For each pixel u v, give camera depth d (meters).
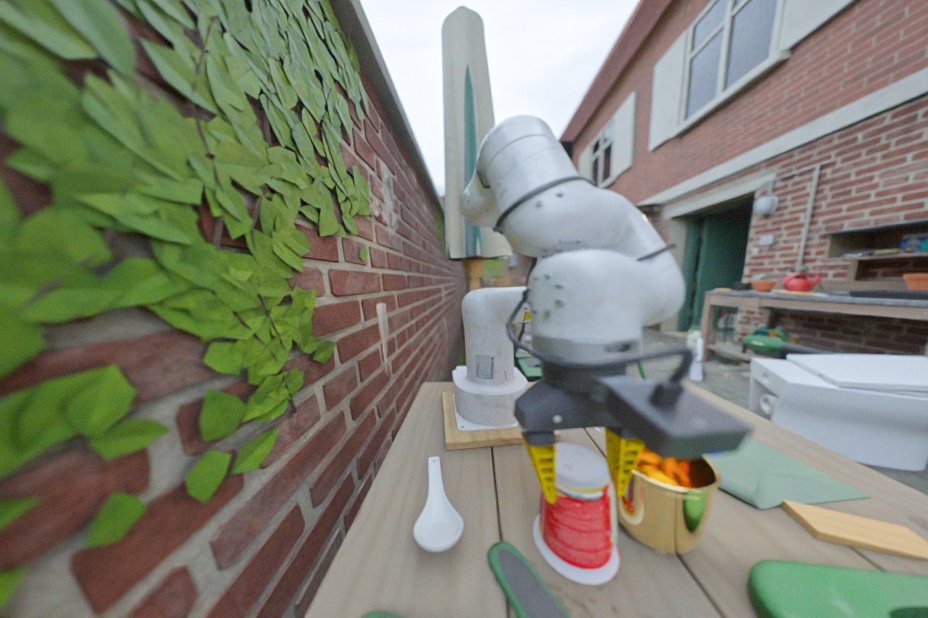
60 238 0.135
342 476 0.409
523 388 0.403
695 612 0.182
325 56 0.401
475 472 0.322
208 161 0.213
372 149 0.602
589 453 0.227
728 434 0.112
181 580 0.186
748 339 1.982
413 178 1.007
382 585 0.205
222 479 0.219
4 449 0.117
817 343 1.942
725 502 0.268
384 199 0.662
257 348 0.253
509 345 0.403
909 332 1.527
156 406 0.179
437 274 1.539
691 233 3.284
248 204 0.260
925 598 0.169
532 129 0.234
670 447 0.112
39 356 0.130
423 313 1.095
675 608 0.184
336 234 0.410
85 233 0.143
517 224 0.211
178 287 0.186
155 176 0.177
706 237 3.235
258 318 0.257
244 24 0.255
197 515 0.199
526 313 0.394
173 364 0.186
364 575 0.212
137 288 0.165
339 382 0.408
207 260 0.208
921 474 0.994
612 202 0.208
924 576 0.182
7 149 0.124
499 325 0.388
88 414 0.141
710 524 0.245
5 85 0.121
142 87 0.179
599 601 0.190
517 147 0.230
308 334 0.328
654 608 0.185
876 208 1.632
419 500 0.284
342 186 0.434
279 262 0.286
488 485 0.301
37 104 0.130
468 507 0.273
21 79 0.126
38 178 0.129
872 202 1.645
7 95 0.121
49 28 0.135
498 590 0.199
